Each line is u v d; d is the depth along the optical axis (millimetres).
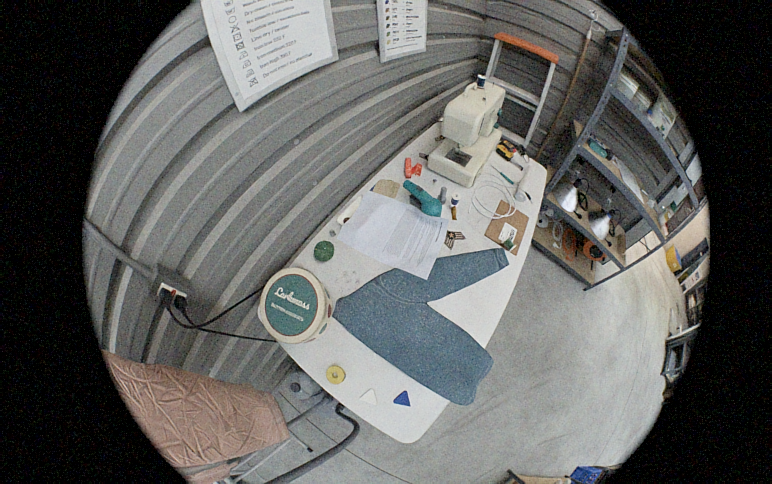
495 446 755
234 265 402
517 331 1118
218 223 329
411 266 550
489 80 848
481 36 761
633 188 507
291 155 414
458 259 553
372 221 617
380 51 386
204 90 149
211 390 138
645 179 530
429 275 533
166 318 233
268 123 305
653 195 514
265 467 611
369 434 861
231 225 350
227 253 366
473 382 401
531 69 713
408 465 742
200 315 335
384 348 445
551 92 743
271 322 428
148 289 174
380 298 510
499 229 608
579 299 1162
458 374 415
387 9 280
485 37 718
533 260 1335
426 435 851
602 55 278
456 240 599
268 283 473
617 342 914
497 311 500
